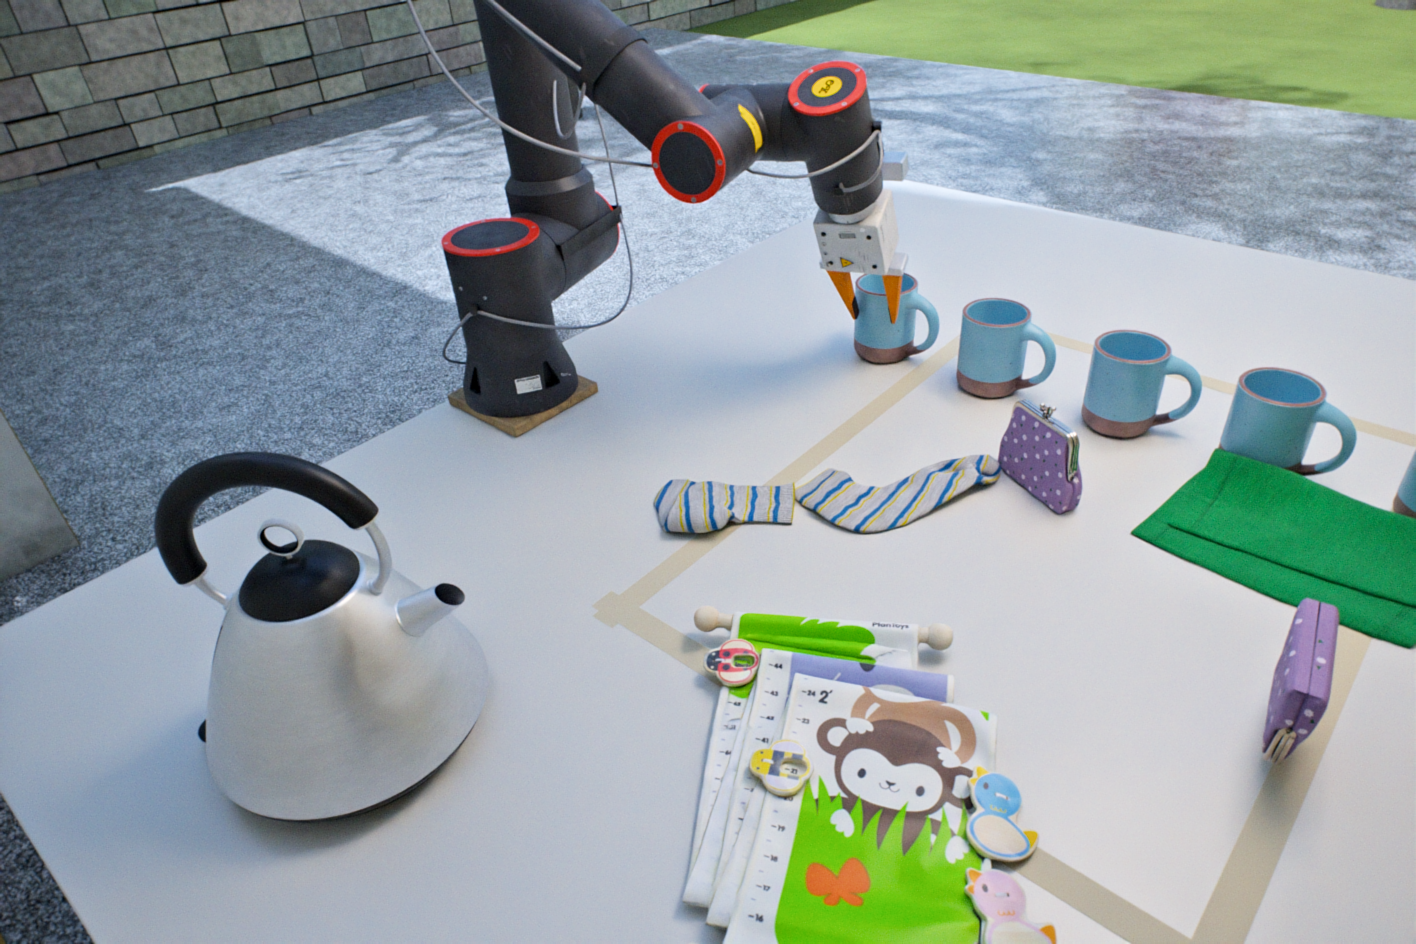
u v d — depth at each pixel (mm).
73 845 739
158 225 4456
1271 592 887
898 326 1250
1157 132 4768
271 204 4616
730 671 821
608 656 872
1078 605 893
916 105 5424
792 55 6655
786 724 774
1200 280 1447
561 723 811
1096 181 4239
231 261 4027
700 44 7133
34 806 771
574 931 660
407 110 5984
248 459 650
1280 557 919
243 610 697
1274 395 1036
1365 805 705
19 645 928
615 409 1231
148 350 3367
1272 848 681
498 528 1039
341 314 3526
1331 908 643
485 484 1109
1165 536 959
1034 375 1243
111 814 761
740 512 1023
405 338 3331
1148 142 4647
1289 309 1354
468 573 980
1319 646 695
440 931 665
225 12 5449
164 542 680
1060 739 769
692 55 6836
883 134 5000
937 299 1444
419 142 5368
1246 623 862
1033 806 720
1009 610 892
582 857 706
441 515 1064
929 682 798
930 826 699
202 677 879
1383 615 854
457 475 1127
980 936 641
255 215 4496
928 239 1638
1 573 2340
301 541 696
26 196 4945
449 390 3009
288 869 712
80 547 2443
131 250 4203
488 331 1147
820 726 776
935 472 1050
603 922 664
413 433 1211
